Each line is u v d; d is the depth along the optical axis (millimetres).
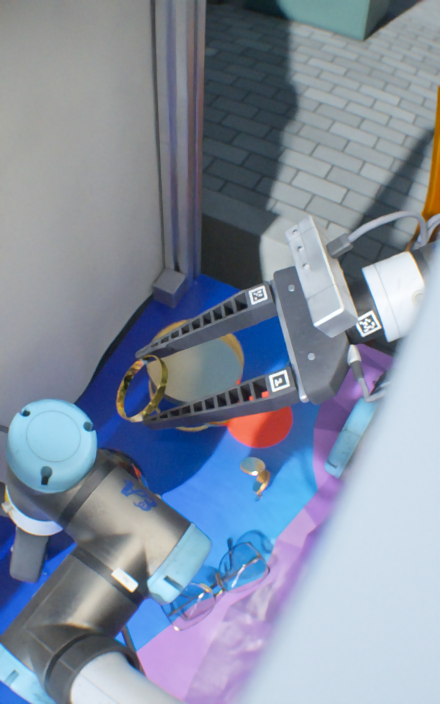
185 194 741
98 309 768
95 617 354
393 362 841
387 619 61
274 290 512
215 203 2015
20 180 496
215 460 755
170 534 388
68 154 553
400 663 58
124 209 707
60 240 605
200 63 604
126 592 369
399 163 2182
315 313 402
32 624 345
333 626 60
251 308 505
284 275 501
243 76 2498
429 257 433
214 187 2061
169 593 379
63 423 390
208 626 639
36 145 496
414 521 67
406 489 70
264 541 697
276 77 2503
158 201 780
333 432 779
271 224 1965
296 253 432
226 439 771
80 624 348
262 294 505
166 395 703
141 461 752
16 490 406
